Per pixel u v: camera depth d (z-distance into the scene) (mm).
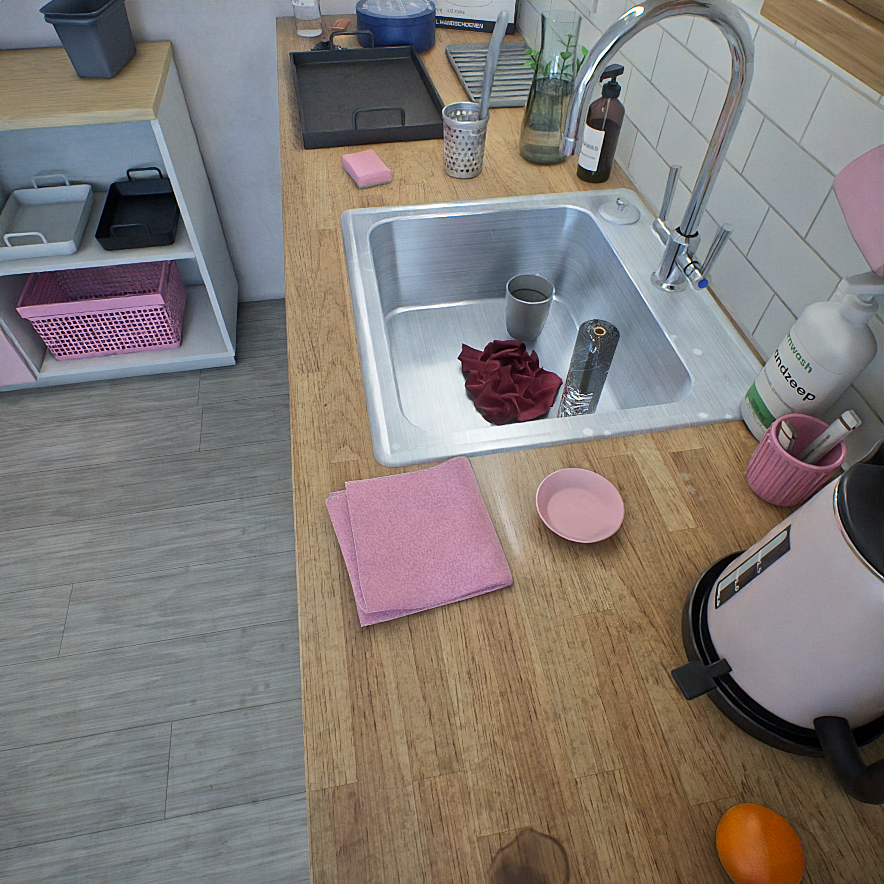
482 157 1043
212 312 2050
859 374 592
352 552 584
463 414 941
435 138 1146
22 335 1785
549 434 694
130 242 1626
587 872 439
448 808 463
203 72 1650
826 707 445
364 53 1356
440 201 1008
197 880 1160
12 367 1796
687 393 763
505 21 883
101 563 1574
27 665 1406
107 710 1349
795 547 423
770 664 456
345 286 860
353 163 1037
